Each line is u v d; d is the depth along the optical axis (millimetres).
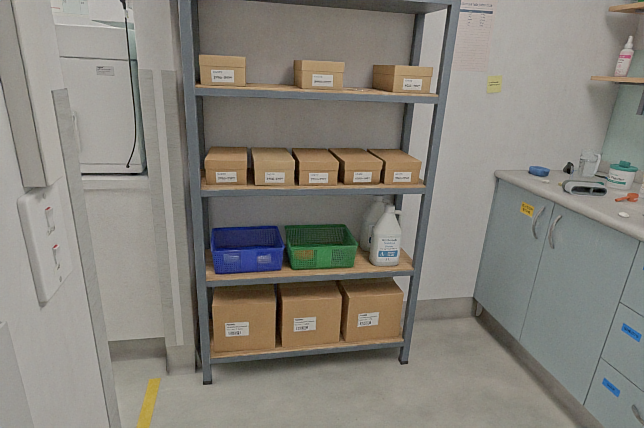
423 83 1567
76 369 526
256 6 1632
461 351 2110
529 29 1884
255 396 1758
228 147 1743
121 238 1701
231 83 1414
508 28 1863
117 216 1666
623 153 2065
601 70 2029
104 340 629
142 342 1938
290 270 1744
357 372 1927
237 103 1746
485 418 1707
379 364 1987
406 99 1539
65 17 2513
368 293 1869
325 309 1829
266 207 1934
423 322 2337
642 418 1379
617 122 2093
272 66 1722
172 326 1795
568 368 1686
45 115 402
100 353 610
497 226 2126
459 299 2354
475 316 2413
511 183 1989
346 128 1877
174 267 1704
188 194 1769
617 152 2097
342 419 1666
